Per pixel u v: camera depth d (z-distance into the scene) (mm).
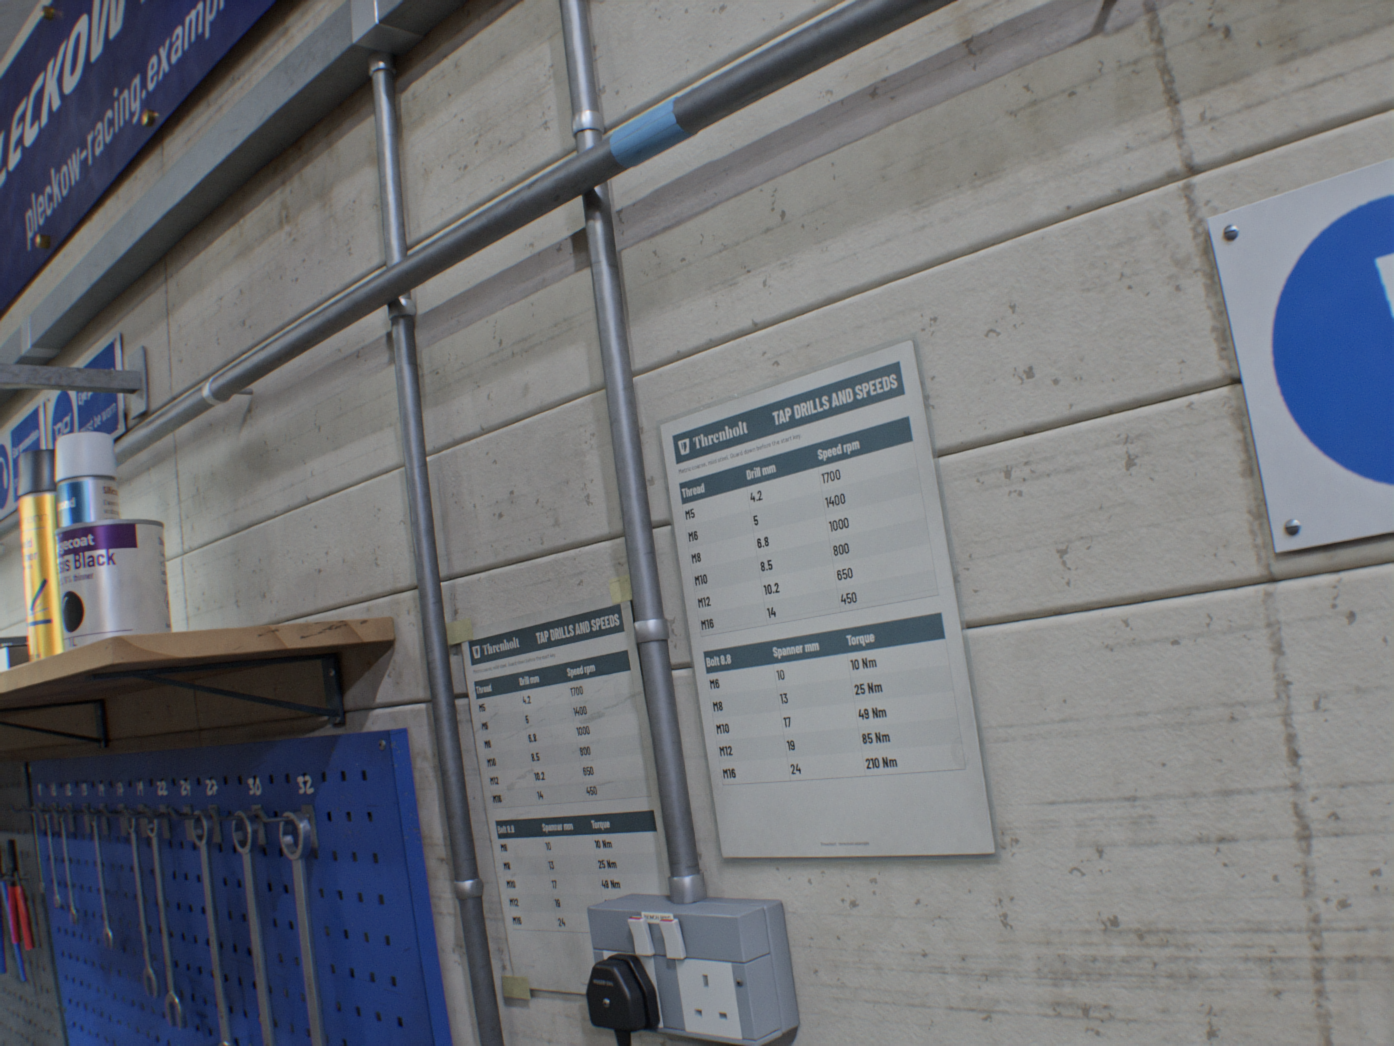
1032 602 659
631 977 789
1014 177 663
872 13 657
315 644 1008
